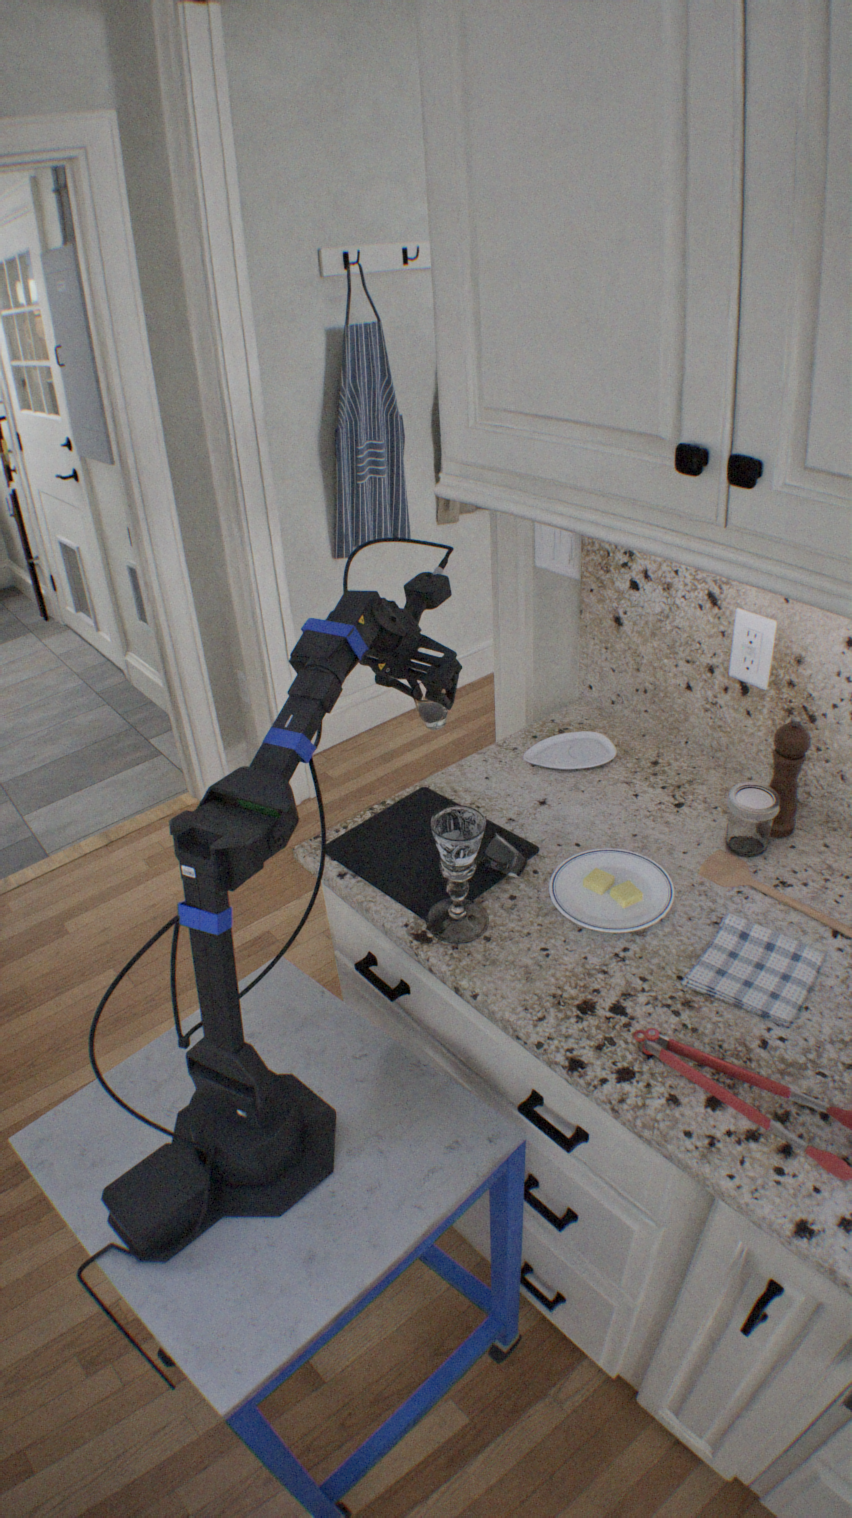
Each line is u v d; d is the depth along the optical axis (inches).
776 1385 34.00
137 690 149.19
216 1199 36.27
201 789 117.34
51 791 123.12
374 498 115.08
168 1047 44.45
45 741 136.01
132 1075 42.85
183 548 101.53
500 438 40.95
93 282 82.07
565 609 61.53
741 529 32.86
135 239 81.78
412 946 42.94
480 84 32.13
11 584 205.33
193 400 92.91
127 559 129.56
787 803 46.74
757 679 49.60
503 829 50.11
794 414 29.24
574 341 35.06
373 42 87.29
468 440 42.73
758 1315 30.81
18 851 110.94
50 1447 49.32
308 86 85.32
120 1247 33.78
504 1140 38.81
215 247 78.77
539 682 66.98
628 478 36.05
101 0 67.33
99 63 70.50
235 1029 34.69
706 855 47.15
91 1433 50.47
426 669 41.13
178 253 82.82
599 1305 45.42
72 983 90.01
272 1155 36.44
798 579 32.27
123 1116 40.61
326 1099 41.36
